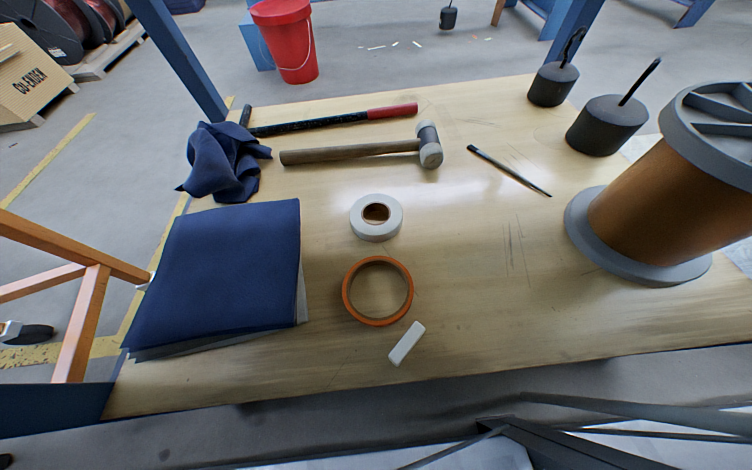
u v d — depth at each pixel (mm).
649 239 258
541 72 462
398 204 353
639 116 351
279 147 478
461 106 513
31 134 1152
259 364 267
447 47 1362
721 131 199
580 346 255
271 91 1222
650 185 241
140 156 996
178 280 285
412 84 1164
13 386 196
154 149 1016
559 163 402
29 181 954
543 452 261
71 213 841
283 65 1162
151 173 931
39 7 1247
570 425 367
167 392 258
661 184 231
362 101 550
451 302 290
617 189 278
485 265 312
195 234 321
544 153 418
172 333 256
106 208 843
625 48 1215
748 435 172
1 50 1079
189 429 483
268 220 328
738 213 201
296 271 295
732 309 265
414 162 428
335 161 444
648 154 251
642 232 259
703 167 189
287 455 451
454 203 371
